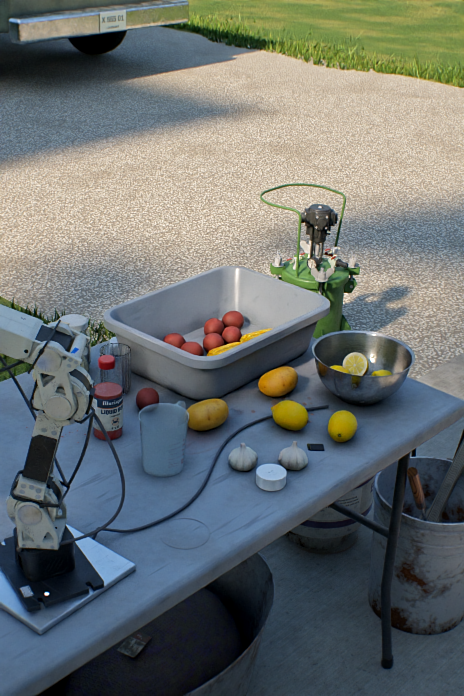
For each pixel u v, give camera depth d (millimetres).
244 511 1782
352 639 2557
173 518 1754
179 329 2390
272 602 2259
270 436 2016
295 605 2665
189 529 1728
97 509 1768
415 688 2412
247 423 2058
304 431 2039
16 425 2010
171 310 2358
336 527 2789
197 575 1629
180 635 2240
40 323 1434
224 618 2368
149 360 2155
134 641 2202
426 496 2714
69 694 2165
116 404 1943
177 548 1679
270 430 2037
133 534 1708
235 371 2131
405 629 2585
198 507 1787
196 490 1834
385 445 2004
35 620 1489
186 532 1720
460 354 4075
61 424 1448
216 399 2026
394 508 2285
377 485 2581
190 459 1927
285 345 2247
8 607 1512
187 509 1780
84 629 1494
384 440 2021
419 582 2500
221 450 1961
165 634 2231
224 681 2097
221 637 2306
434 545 2437
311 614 2636
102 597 1560
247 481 1868
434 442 3448
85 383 1444
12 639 1467
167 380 2145
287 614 2632
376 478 2567
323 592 2718
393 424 2080
